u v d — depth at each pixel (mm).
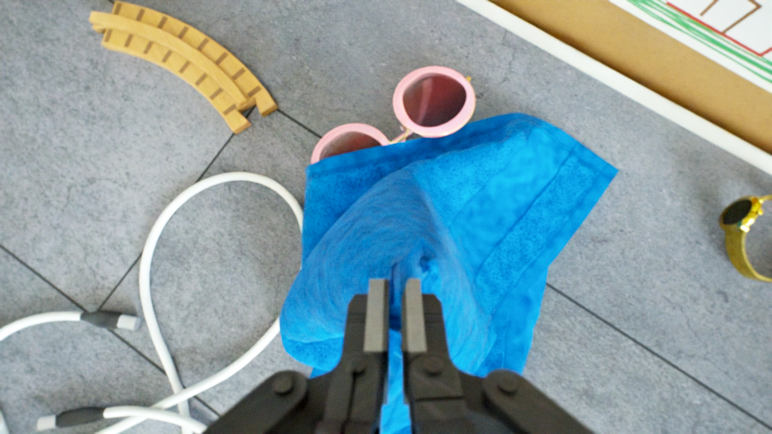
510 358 302
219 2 383
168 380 329
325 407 114
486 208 326
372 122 357
